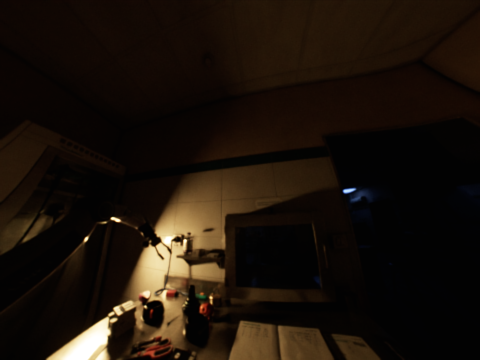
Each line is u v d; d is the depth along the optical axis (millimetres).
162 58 1005
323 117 1048
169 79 1191
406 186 3253
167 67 1081
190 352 350
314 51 957
